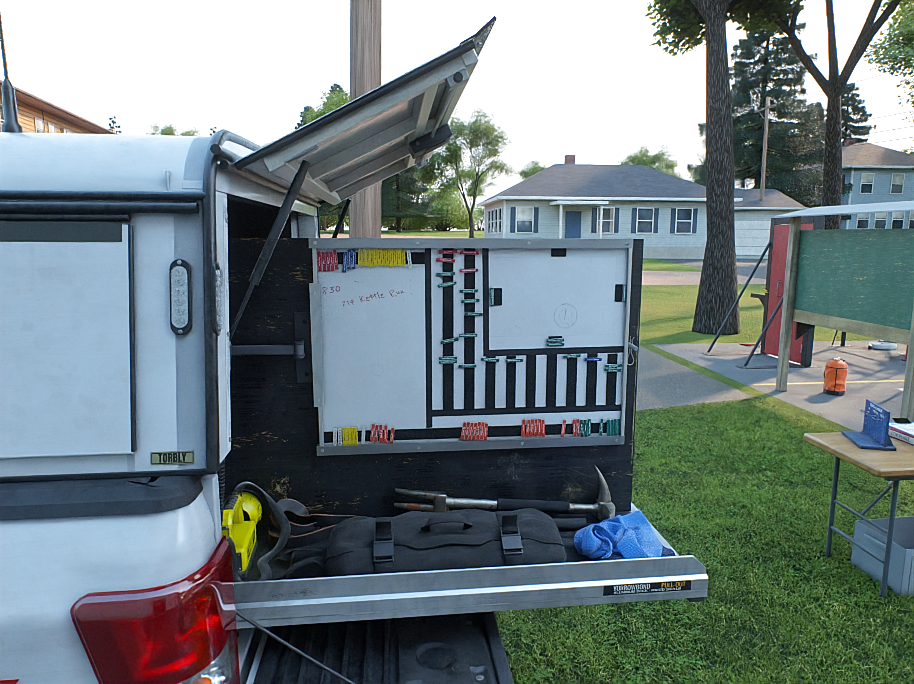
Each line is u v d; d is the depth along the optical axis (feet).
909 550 10.616
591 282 5.703
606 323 5.783
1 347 3.354
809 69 59.167
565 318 5.729
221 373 3.655
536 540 4.962
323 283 5.424
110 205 3.399
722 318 39.301
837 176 60.880
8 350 3.358
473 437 5.793
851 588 11.025
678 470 16.562
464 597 4.723
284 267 5.398
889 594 10.843
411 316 5.560
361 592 4.656
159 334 3.485
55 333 3.386
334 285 5.438
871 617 10.186
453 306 5.586
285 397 5.581
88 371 3.404
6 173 3.423
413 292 5.528
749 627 9.918
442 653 4.797
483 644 4.871
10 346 3.359
